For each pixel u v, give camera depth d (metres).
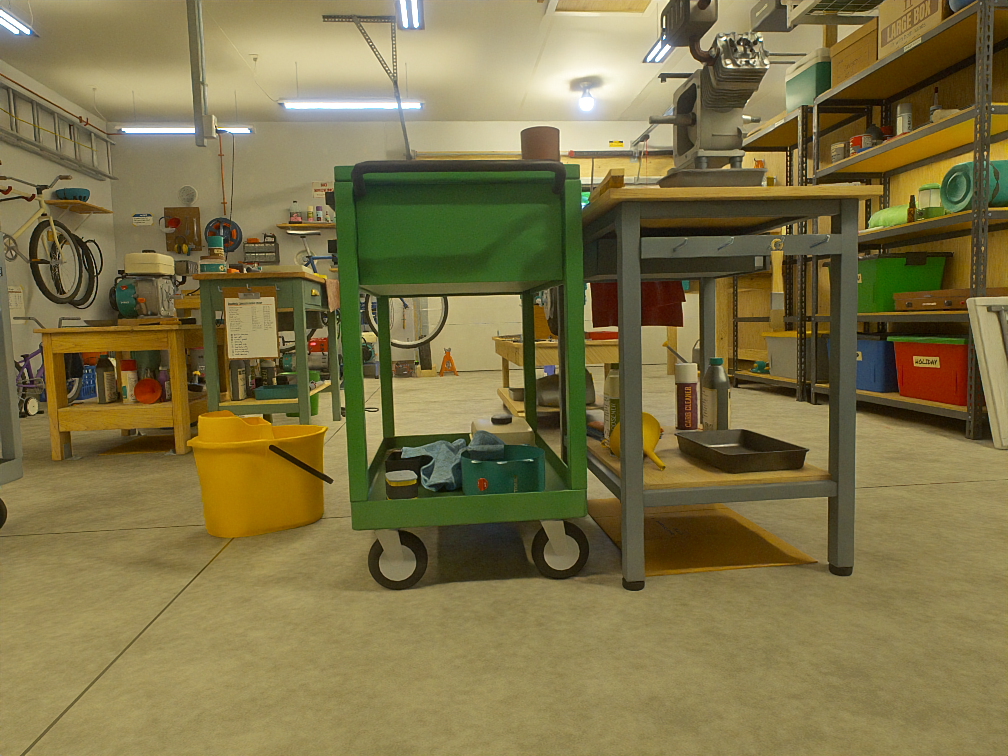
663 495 1.330
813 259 3.872
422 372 6.745
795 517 1.779
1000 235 3.135
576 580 1.396
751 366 5.727
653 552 1.535
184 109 6.526
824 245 1.311
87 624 1.255
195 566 1.546
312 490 1.848
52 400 2.849
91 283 6.312
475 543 1.647
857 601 1.255
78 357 3.161
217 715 0.947
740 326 5.910
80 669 1.088
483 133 7.214
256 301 2.867
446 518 1.317
